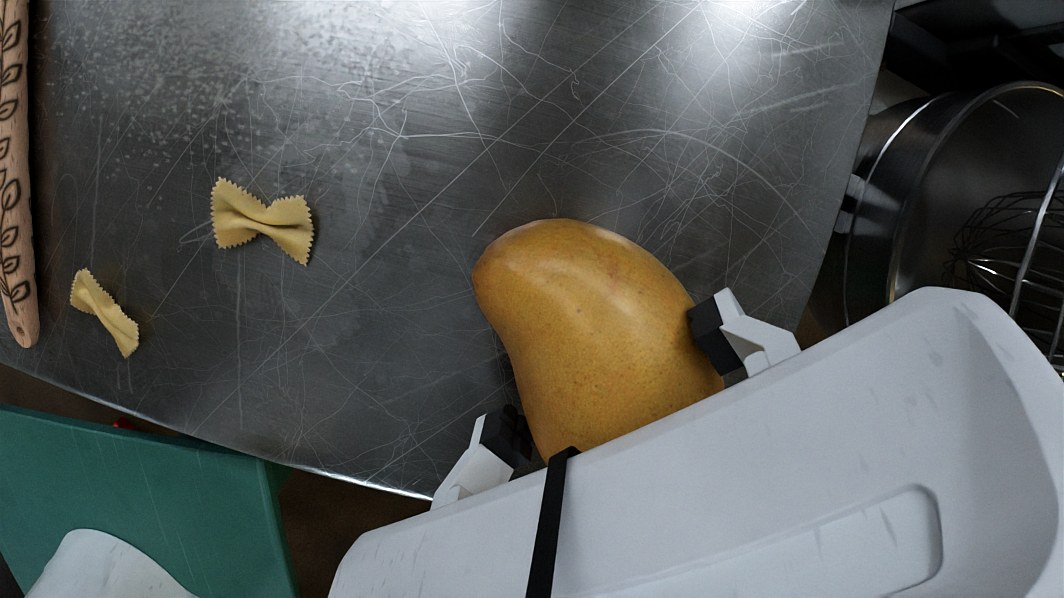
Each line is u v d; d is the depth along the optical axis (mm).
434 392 204
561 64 169
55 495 282
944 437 61
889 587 55
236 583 306
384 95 169
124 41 155
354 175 177
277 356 197
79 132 164
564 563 96
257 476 277
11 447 269
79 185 170
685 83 172
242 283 187
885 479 65
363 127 172
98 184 171
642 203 185
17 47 141
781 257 193
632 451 107
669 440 102
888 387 74
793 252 192
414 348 198
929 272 585
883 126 401
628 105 174
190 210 177
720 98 174
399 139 174
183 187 174
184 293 187
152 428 1201
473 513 128
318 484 1263
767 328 116
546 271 143
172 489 280
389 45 164
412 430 209
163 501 283
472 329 197
